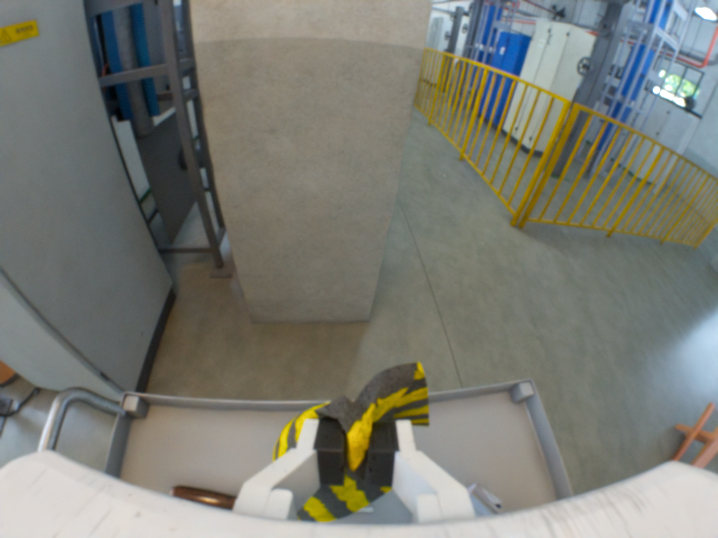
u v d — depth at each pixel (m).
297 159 0.828
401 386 0.102
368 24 0.568
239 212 0.940
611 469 0.964
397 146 0.829
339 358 1.328
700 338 1.591
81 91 0.590
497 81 4.195
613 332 1.574
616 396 1.244
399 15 0.554
